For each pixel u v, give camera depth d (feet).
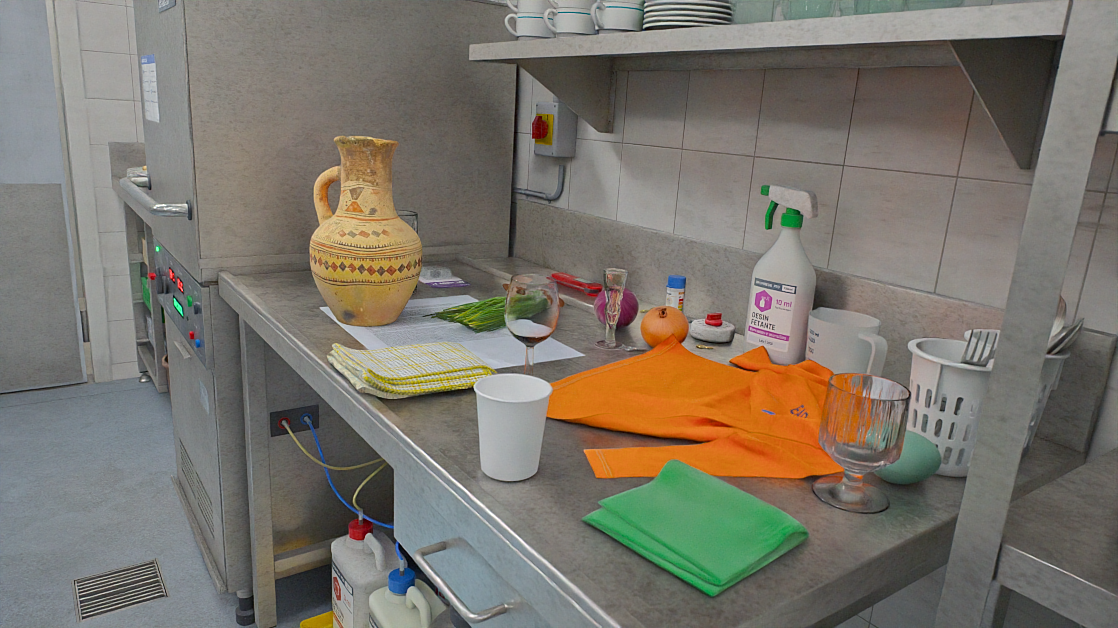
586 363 3.739
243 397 5.228
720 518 2.270
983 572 2.018
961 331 3.373
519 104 6.224
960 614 2.082
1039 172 1.807
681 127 4.750
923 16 2.522
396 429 2.749
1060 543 2.003
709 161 4.589
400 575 4.980
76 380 10.408
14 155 9.395
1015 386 1.902
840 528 2.330
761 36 3.066
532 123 5.554
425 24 5.479
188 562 6.656
